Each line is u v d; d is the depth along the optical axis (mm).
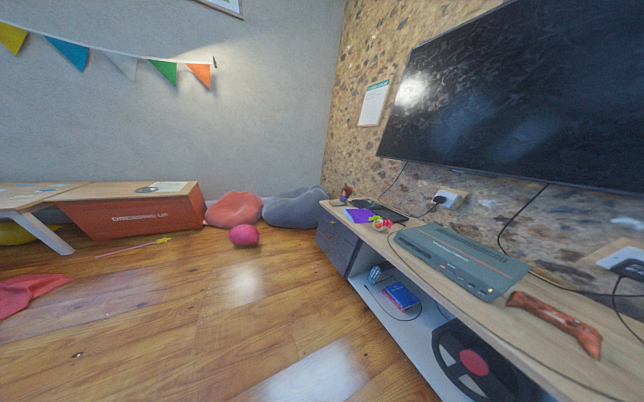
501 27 462
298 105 1459
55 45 819
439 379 537
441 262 489
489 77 499
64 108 956
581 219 475
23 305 683
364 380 573
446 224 805
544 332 353
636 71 320
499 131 498
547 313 376
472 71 531
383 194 1134
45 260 915
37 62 840
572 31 371
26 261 897
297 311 782
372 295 815
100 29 858
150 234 1224
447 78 593
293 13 1112
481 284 409
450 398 498
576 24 366
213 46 1052
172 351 597
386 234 694
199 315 722
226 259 1058
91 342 598
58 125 983
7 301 693
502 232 628
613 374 292
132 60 939
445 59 590
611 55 338
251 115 1357
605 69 346
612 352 327
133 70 961
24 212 803
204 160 1408
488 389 495
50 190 948
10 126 917
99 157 1135
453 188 755
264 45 1146
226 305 776
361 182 1329
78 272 864
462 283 447
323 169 1901
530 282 499
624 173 345
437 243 558
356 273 933
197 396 502
